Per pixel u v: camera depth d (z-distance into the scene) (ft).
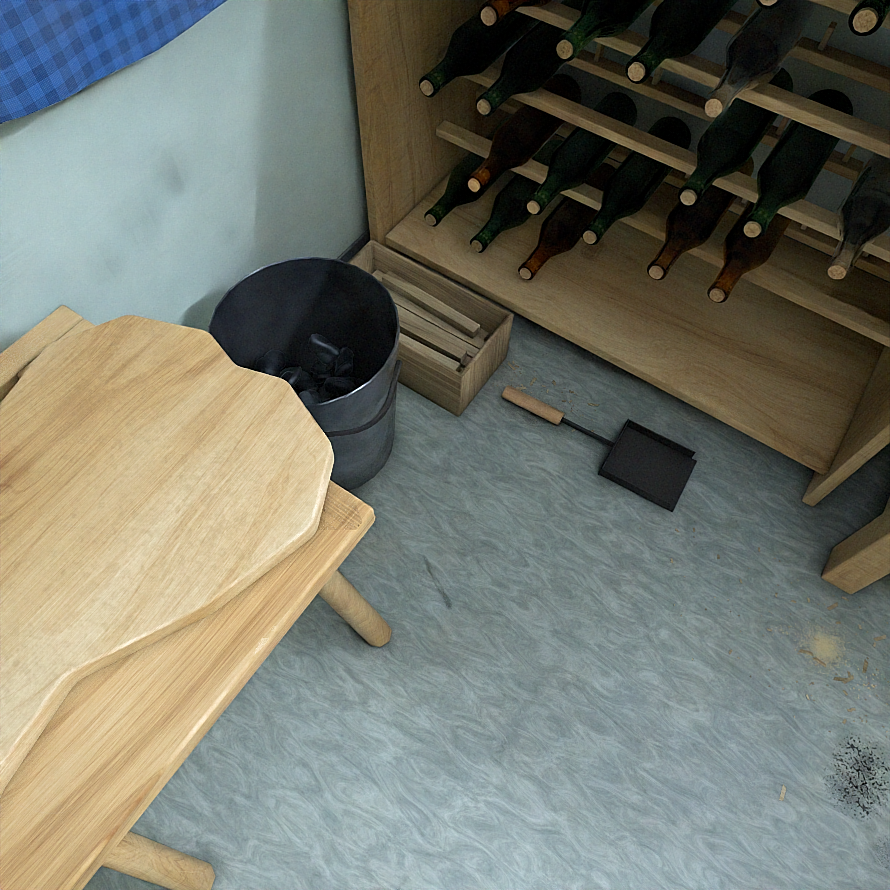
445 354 3.794
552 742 3.048
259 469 1.941
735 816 2.918
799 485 3.707
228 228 3.166
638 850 2.848
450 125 4.050
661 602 3.372
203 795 2.912
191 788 2.924
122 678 1.734
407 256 4.466
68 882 1.517
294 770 2.969
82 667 1.674
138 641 1.715
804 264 4.155
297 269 3.159
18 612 1.729
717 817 2.914
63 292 2.579
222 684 1.733
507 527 3.550
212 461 1.950
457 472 3.700
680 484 3.680
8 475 1.916
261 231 3.377
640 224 3.697
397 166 3.898
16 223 2.280
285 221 3.496
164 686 1.727
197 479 1.922
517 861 2.820
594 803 2.932
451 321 3.889
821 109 2.812
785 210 3.164
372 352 3.522
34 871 1.525
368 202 3.928
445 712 3.100
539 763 3.004
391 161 3.818
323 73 3.168
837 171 3.331
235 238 3.242
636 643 3.271
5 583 1.765
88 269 2.622
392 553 3.466
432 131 4.027
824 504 3.654
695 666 3.224
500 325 3.701
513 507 3.606
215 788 2.927
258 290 3.149
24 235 2.327
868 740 3.078
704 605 3.369
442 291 3.934
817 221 3.113
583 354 4.108
